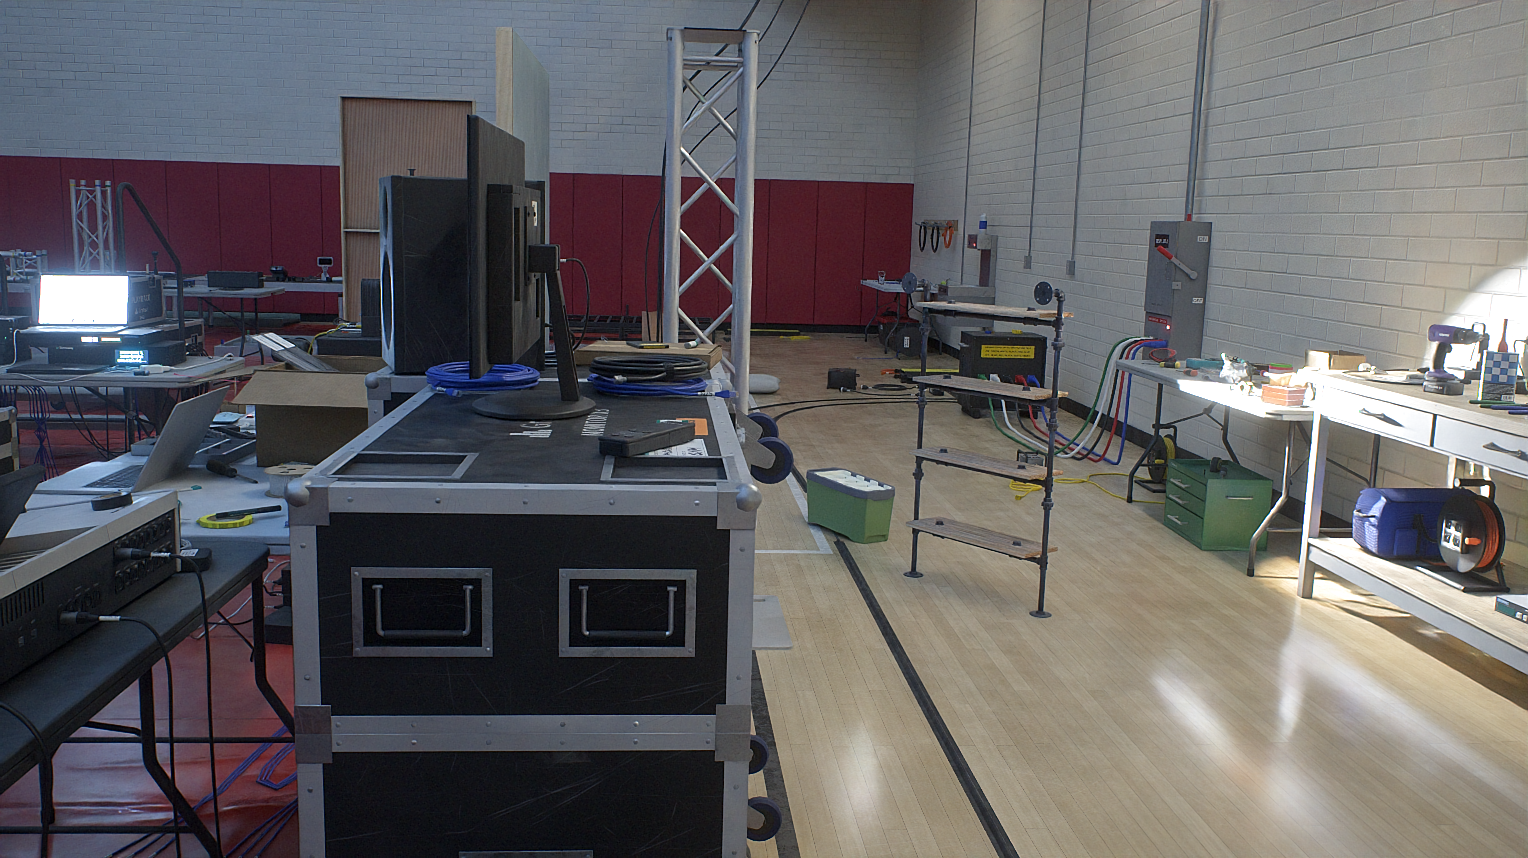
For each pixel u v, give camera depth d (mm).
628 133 16193
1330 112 6260
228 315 10680
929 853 2963
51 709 1754
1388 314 5736
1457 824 3186
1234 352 7263
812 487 6066
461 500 1507
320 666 1528
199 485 3177
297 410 3394
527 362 2653
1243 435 7136
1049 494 4732
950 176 14450
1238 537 5854
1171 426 7193
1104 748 3591
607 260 16371
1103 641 4524
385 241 2635
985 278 12592
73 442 7694
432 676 1540
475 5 15807
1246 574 5467
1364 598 5155
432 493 1503
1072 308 10119
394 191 2505
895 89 16355
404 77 15881
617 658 1554
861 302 16723
